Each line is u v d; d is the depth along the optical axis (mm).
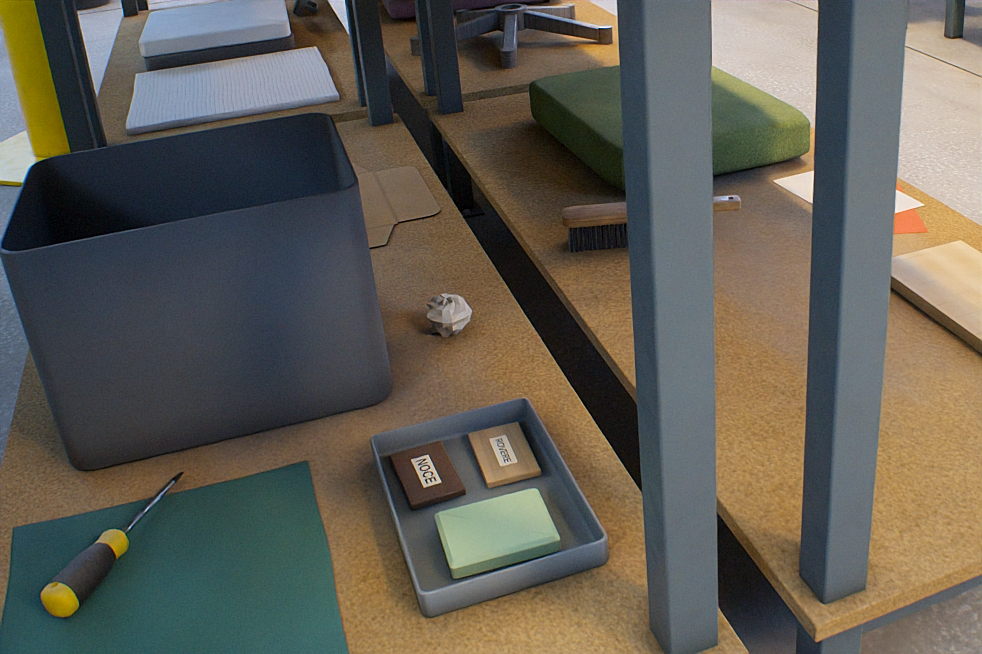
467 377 1193
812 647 898
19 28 2374
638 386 734
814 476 829
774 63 3140
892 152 705
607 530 952
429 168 1799
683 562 769
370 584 887
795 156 1759
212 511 971
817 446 814
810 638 899
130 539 930
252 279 1025
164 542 928
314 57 2450
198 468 1035
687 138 633
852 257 725
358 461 1049
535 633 836
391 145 1910
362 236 1071
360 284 1081
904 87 2901
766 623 1127
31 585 867
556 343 1683
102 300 965
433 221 1594
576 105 1820
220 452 1061
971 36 3407
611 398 1537
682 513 749
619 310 1331
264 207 1003
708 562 780
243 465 1041
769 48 3297
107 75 2433
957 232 1522
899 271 1374
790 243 1500
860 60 665
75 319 960
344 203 1040
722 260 1455
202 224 983
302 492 1000
